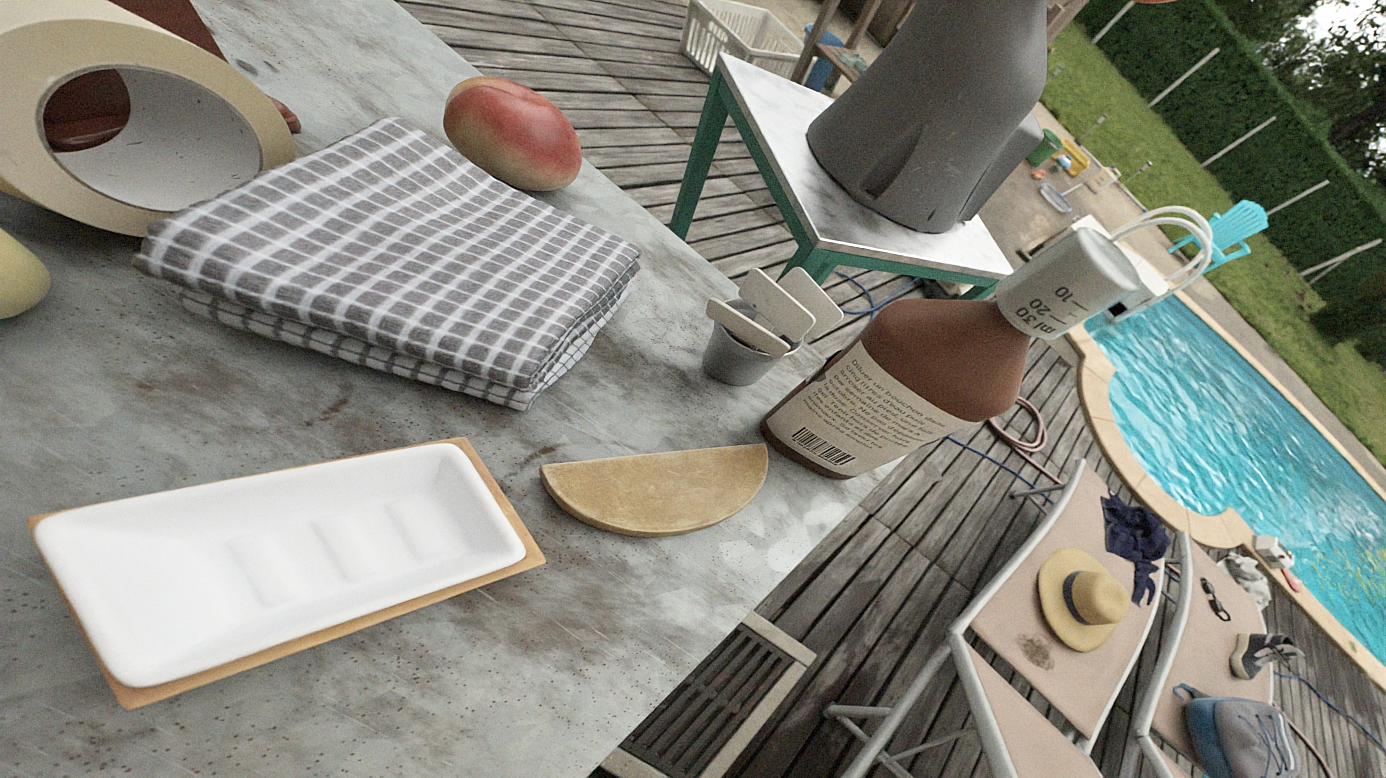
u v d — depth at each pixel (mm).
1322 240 13031
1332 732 2351
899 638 1288
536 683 230
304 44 313
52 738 159
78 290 208
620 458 273
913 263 570
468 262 239
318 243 210
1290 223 13113
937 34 420
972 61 425
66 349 199
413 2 1390
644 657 259
